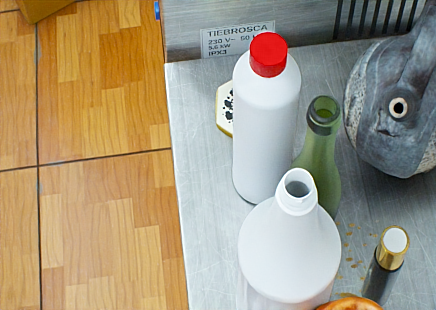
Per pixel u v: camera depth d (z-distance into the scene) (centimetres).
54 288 180.9
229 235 87.2
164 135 198.2
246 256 70.1
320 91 95.2
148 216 188.5
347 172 90.4
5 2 218.0
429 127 79.9
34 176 193.7
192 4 91.2
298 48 98.0
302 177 63.5
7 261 183.9
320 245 68.1
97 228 187.4
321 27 97.6
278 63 70.8
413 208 88.3
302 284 68.6
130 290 180.5
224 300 83.9
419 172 85.7
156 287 180.7
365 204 88.6
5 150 197.1
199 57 99.3
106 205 190.0
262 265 68.8
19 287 181.0
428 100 79.3
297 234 64.9
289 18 95.4
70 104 202.7
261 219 69.3
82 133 198.8
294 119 77.9
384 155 82.8
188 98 95.1
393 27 99.4
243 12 93.5
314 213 64.0
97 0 217.5
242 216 88.2
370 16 97.0
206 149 92.0
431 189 89.3
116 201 190.4
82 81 205.7
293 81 73.7
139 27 213.1
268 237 67.3
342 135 92.5
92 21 214.3
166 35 95.0
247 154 80.9
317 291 69.2
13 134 199.1
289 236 65.2
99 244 185.6
